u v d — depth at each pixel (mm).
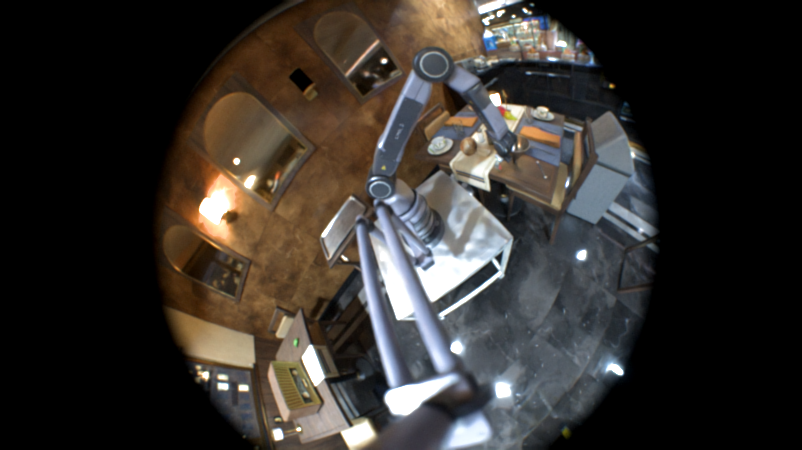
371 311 135
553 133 490
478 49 1176
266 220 922
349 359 1311
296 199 1048
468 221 636
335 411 406
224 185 548
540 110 561
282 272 1178
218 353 451
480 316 984
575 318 526
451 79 203
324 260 1463
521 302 858
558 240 848
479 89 212
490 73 1093
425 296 120
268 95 496
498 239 532
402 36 723
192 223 384
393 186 444
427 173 1834
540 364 537
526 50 732
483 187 740
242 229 777
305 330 789
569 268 710
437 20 680
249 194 728
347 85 818
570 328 521
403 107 263
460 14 665
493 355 779
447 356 80
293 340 815
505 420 413
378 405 899
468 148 676
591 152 247
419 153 990
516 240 1081
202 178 376
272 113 588
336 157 1119
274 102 560
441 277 589
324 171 1109
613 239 467
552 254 846
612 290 370
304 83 560
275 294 1182
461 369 72
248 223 807
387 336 113
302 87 577
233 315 818
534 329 703
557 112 1099
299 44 381
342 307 1710
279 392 341
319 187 1142
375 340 1302
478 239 578
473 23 814
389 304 1428
